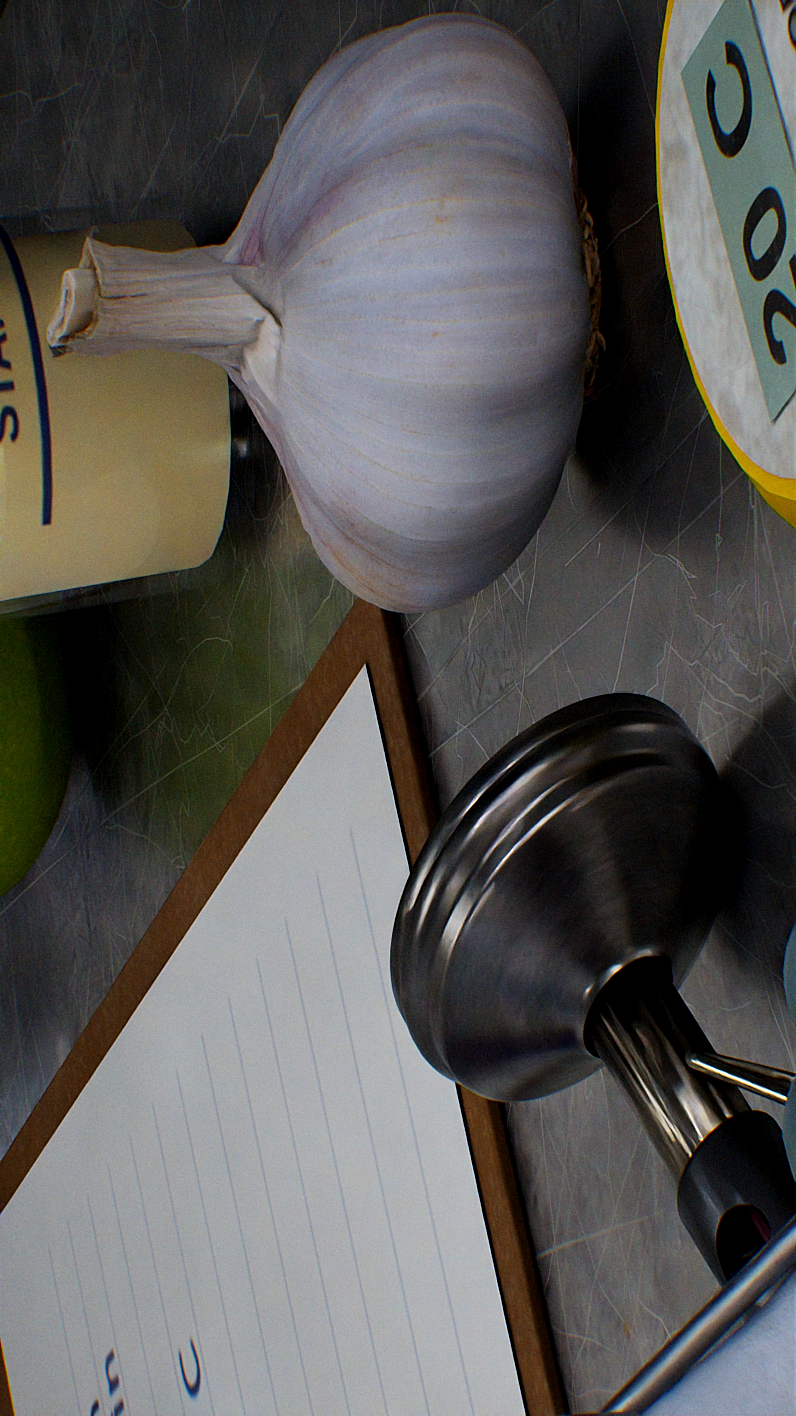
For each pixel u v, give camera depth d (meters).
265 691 0.574
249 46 0.549
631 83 0.428
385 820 0.522
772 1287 0.380
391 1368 0.544
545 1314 0.494
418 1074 0.520
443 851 0.403
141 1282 0.665
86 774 0.673
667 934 0.410
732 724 0.422
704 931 0.423
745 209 0.359
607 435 0.445
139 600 0.631
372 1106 0.539
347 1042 0.547
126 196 0.614
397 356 0.415
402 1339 0.538
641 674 0.444
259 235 0.435
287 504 0.555
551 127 0.429
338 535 0.435
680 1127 0.394
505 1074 0.416
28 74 0.661
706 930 0.425
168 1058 0.633
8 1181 0.751
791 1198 0.395
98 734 0.663
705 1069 0.389
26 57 0.661
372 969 0.533
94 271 0.419
